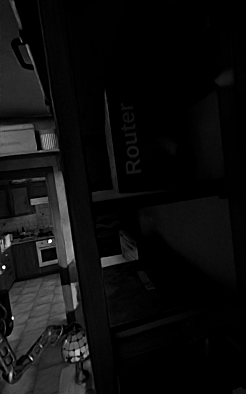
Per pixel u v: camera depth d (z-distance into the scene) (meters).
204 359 0.270
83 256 0.268
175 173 0.648
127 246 0.848
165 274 0.546
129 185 0.432
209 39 0.403
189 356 0.414
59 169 2.226
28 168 2.194
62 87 0.257
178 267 0.577
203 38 0.419
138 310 0.413
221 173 0.445
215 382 0.384
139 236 0.809
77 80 0.573
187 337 0.321
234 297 0.357
